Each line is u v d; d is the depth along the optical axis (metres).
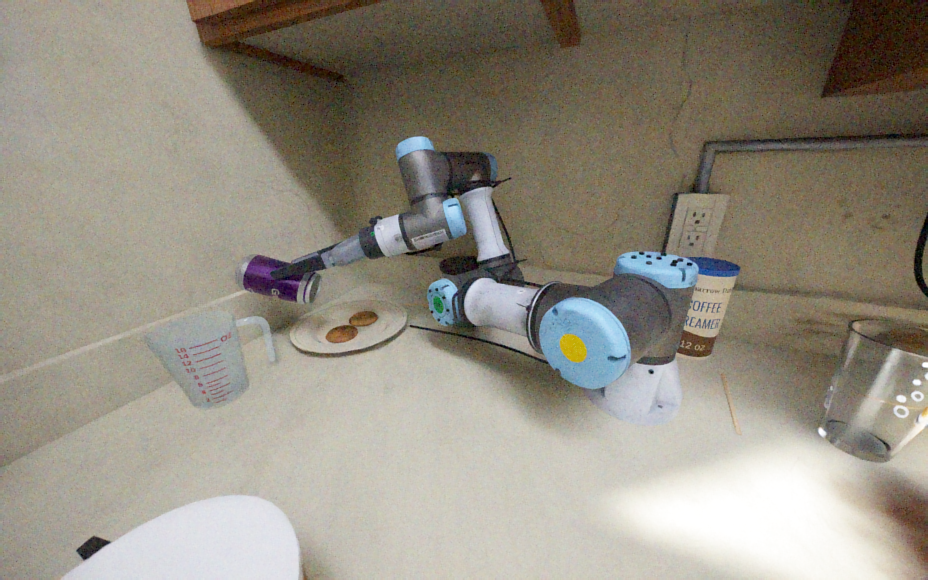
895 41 0.338
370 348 0.585
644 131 0.548
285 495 0.326
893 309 0.485
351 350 0.544
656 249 0.605
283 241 0.674
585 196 0.622
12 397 0.365
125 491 0.334
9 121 0.351
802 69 0.450
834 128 0.457
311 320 0.659
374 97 0.728
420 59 0.639
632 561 0.267
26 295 0.377
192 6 0.452
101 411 0.435
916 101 0.419
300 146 0.682
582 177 0.612
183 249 0.514
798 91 0.459
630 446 0.374
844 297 0.519
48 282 0.391
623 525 0.293
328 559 0.272
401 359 0.550
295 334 0.602
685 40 0.487
